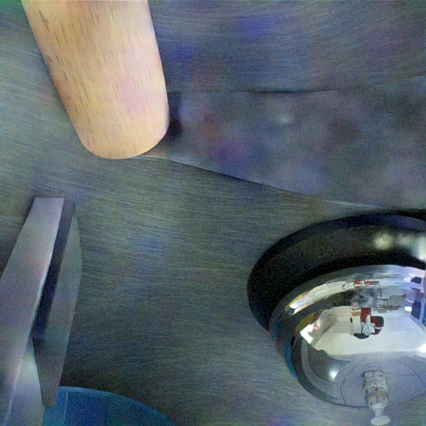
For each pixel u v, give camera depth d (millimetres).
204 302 392
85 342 411
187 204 343
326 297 345
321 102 297
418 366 348
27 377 152
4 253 360
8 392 143
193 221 350
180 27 280
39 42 251
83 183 331
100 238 356
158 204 342
